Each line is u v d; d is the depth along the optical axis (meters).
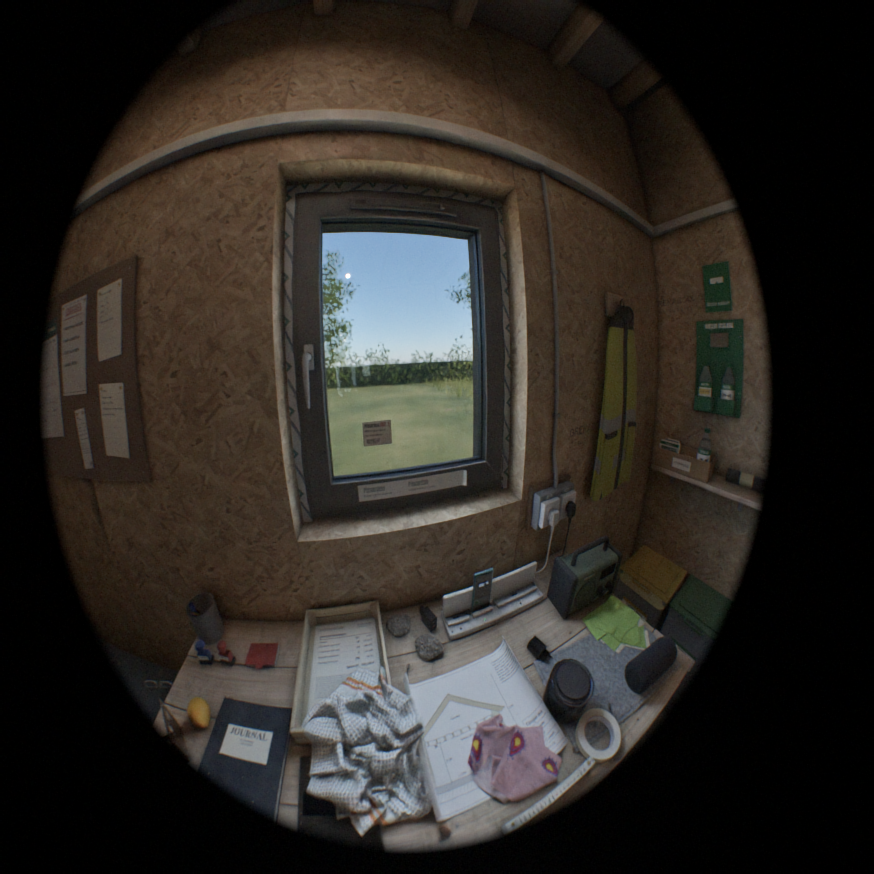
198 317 0.516
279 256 0.600
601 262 0.787
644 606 0.720
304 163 0.542
